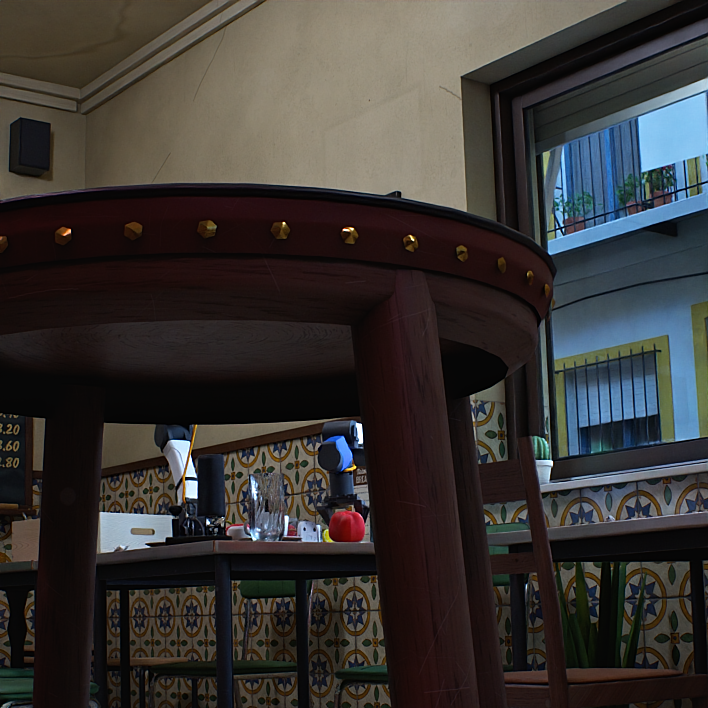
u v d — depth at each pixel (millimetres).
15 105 6170
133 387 859
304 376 836
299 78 5023
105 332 697
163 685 5410
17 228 554
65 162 6282
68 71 6115
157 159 5804
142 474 5673
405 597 543
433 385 569
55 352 744
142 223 544
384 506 557
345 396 857
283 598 4825
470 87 4340
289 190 551
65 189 6262
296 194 552
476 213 4268
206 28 5524
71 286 553
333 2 4897
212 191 545
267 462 4972
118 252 548
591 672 2501
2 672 3809
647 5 3820
